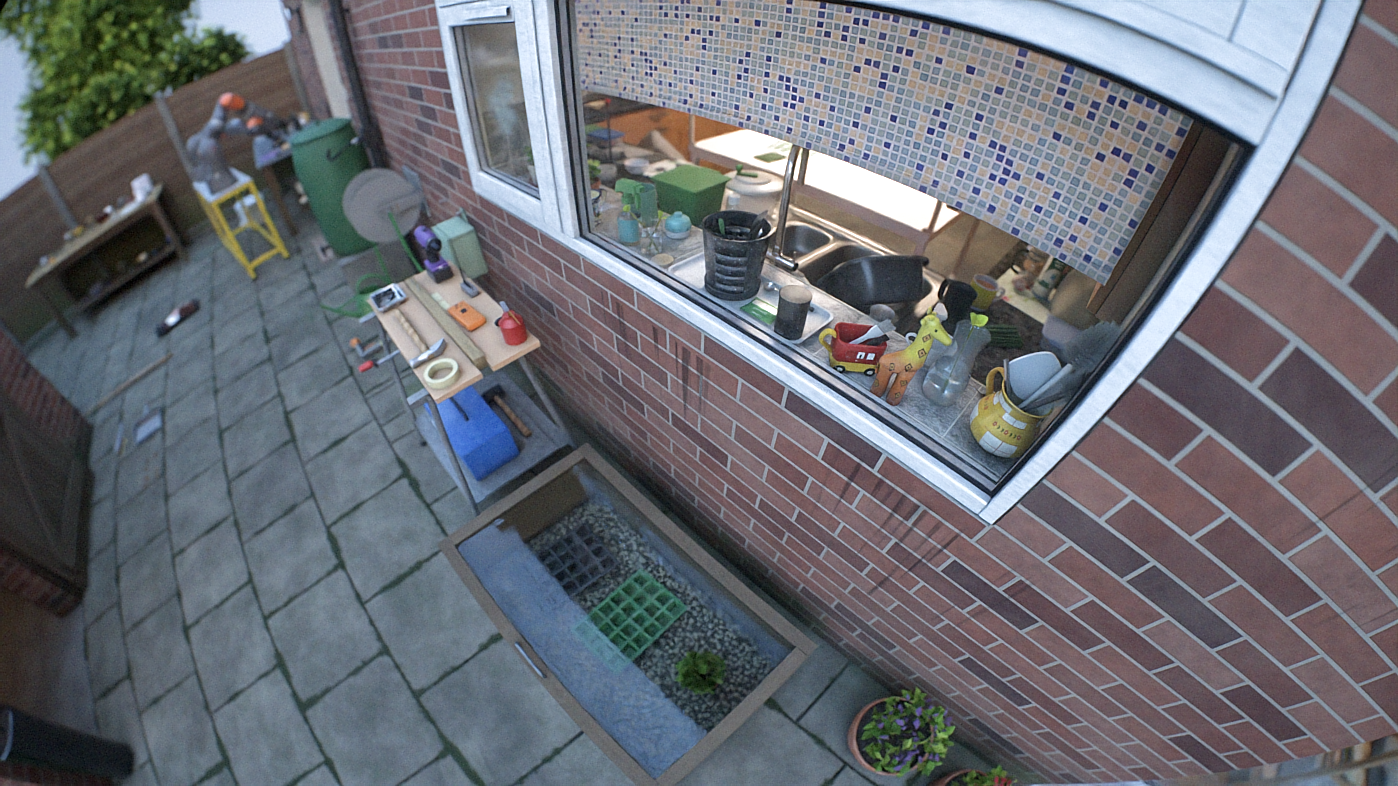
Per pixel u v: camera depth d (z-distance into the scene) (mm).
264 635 1339
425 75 1269
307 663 1310
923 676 1194
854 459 900
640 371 1344
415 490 1854
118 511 1527
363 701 1265
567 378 1853
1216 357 352
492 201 1446
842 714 1379
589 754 1263
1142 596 552
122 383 2142
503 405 1917
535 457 1794
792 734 1336
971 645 949
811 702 1409
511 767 1205
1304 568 328
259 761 1019
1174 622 520
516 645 1163
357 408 2130
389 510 1780
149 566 1390
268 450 1914
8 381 1078
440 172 1654
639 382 1390
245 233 3567
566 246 1244
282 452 1915
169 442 1869
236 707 1123
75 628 1055
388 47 1370
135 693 1001
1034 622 762
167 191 3065
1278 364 298
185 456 1825
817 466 1000
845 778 1234
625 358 1366
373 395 2197
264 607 1413
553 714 1339
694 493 1582
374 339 2474
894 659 1260
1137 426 461
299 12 2249
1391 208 147
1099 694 710
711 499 1509
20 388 1178
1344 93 138
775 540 1352
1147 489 484
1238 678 446
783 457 1074
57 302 2454
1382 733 216
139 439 1847
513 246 1507
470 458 1604
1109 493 532
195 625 1284
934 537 852
